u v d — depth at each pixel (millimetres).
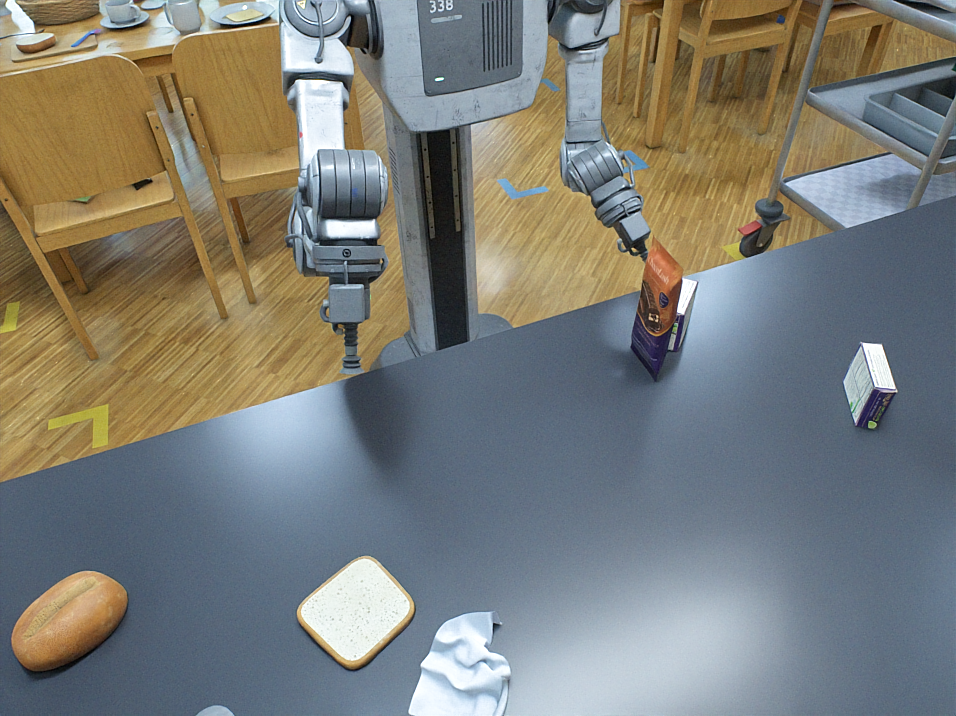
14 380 2138
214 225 2730
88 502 878
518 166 2978
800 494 848
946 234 1224
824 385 976
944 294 1108
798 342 1041
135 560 816
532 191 2826
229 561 811
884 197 2197
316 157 657
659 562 790
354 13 1004
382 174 665
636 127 3198
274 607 768
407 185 1434
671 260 881
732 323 1077
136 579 798
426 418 959
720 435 919
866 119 1956
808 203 2195
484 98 1147
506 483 876
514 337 1072
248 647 736
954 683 685
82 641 718
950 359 1004
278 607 768
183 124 3393
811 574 773
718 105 3331
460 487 874
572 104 1268
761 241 2393
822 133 3092
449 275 1611
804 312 1089
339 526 839
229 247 2616
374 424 954
